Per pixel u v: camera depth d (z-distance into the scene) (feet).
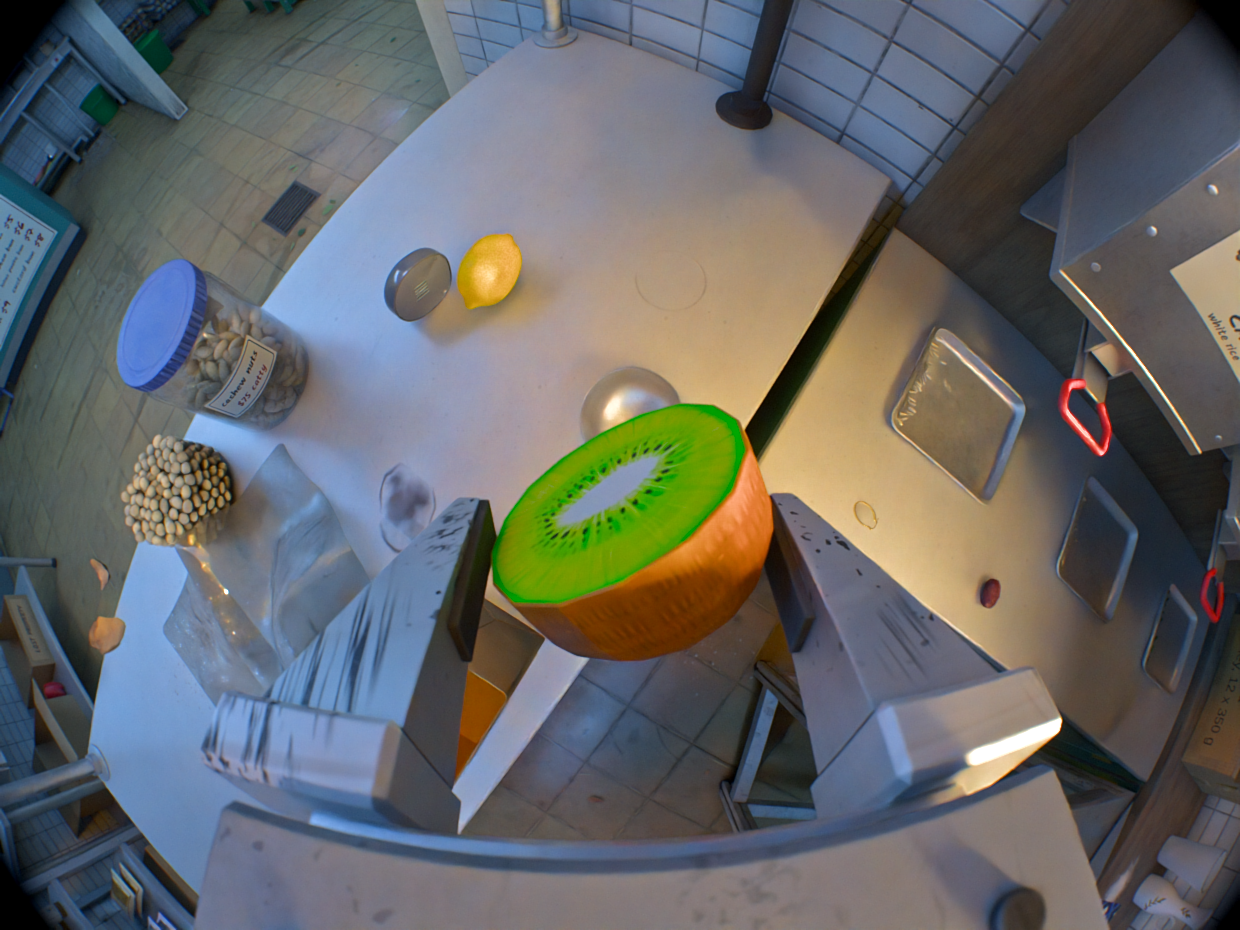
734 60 1.472
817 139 1.548
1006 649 1.450
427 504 1.351
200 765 1.203
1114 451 1.560
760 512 0.270
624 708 3.905
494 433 1.382
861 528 1.498
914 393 1.556
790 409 1.548
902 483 1.519
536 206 1.479
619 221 1.475
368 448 1.369
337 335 1.413
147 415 4.133
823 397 1.549
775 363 1.423
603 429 1.360
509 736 1.274
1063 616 1.466
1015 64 0.817
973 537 1.501
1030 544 1.501
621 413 1.366
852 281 1.938
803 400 1.546
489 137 1.520
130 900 1.797
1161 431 1.302
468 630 0.262
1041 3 0.581
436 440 1.376
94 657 3.702
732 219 1.485
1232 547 0.773
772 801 3.463
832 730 0.220
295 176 4.540
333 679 0.189
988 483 1.514
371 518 1.344
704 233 1.475
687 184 1.500
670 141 1.525
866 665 0.204
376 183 1.492
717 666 3.964
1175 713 1.394
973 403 1.558
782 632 4.007
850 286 1.906
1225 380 0.505
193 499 1.136
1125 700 1.414
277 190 4.515
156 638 1.260
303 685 0.183
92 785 2.210
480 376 1.402
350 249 1.455
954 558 1.490
